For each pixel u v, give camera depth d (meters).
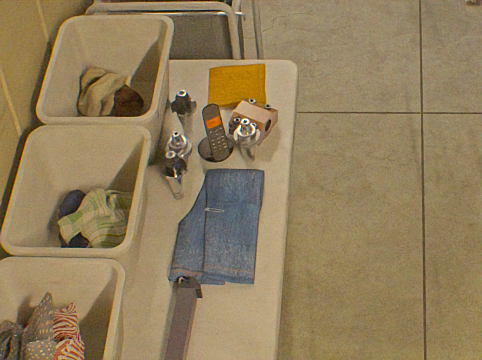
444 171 3.872
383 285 3.562
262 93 3.043
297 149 3.935
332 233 3.696
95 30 2.977
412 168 3.880
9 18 2.646
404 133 3.986
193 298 2.574
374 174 3.862
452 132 3.990
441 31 4.333
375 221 3.729
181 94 2.862
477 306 3.511
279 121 2.991
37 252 2.451
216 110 2.811
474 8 4.421
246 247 2.700
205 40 3.243
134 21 2.960
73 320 2.413
